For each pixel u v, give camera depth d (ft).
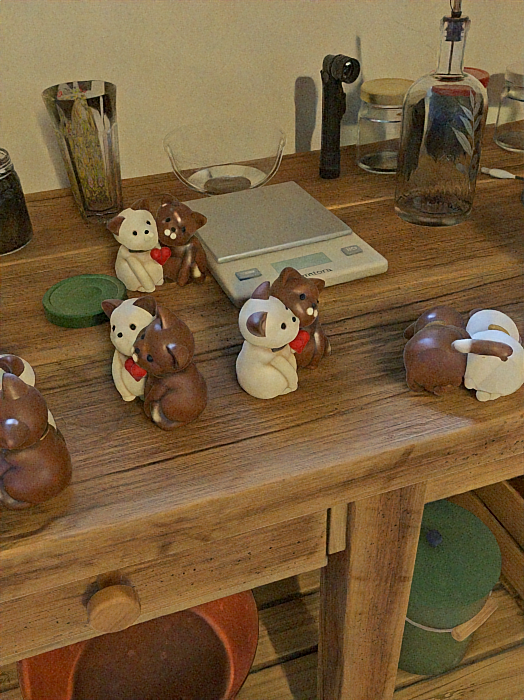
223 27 2.716
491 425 1.575
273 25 2.773
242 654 3.244
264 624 3.582
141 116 2.809
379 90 2.688
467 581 2.978
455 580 2.979
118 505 1.403
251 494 1.441
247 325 1.541
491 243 2.295
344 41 2.903
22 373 1.404
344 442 1.532
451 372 1.584
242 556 1.787
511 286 2.061
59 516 1.384
